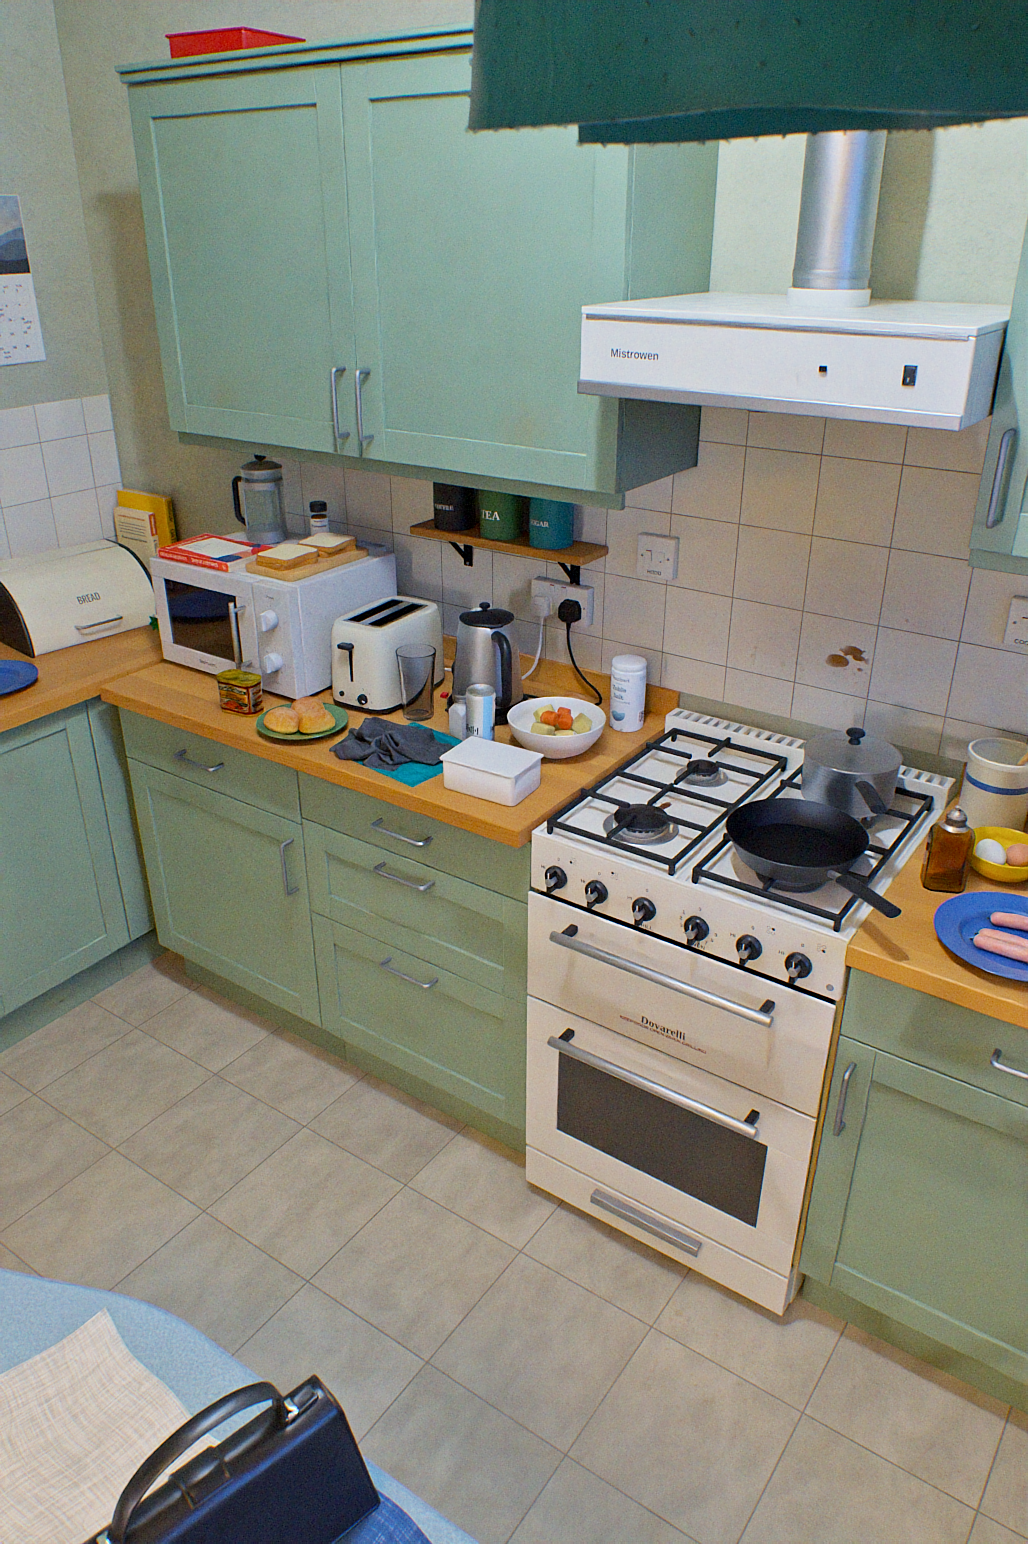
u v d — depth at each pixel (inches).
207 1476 33.40
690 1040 77.09
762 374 62.58
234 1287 86.23
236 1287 86.23
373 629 93.67
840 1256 77.94
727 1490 72.13
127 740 105.93
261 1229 91.24
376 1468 39.50
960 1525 69.91
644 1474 73.12
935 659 80.90
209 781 100.52
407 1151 98.94
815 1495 71.77
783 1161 76.26
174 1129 101.30
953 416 57.28
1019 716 78.89
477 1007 90.40
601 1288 86.13
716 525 87.04
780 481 82.71
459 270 77.99
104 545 118.93
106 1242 90.00
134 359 119.45
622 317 66.04
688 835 78.96
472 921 87.32
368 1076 107.61
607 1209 87.81
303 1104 104.21
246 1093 105.51
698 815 81.58
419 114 75.21
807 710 88.42
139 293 115.23
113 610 114.17
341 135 79.06
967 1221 70.50
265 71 80.76
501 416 80.51
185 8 98.26
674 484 87.82
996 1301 71.49
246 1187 95.23
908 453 76.63
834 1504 71.23
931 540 77.92
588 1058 80.75
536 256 74.17
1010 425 61.05
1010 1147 66.65
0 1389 42.01
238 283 90.38
